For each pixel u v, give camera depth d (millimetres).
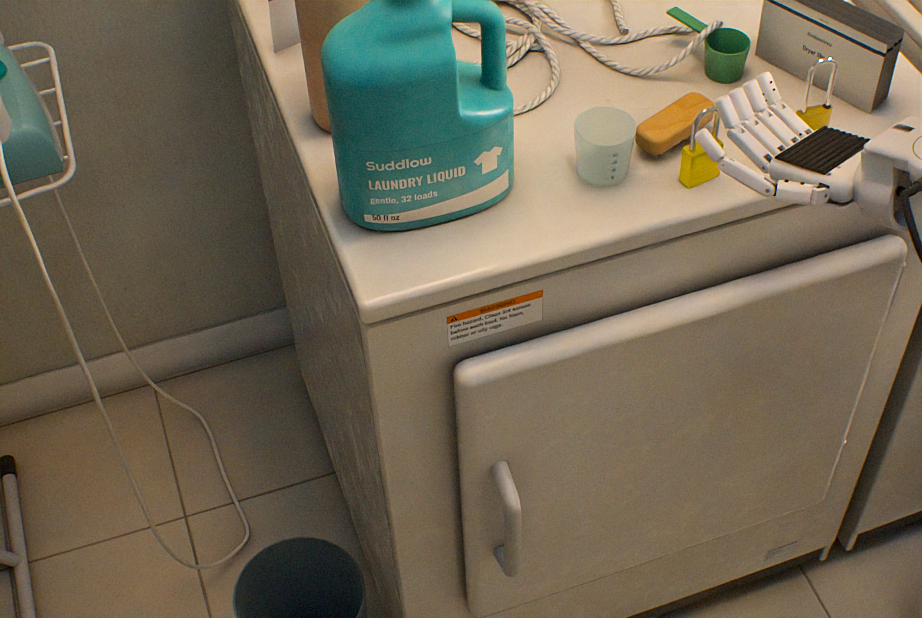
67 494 2126
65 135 1425
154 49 1805
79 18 1726
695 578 1823
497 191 1224
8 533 2077
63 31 1732
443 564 1547
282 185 1587
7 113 1310
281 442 2185
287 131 1350
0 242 1959
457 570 1569
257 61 1469
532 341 1262
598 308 1280
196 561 2031
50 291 1415
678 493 1540
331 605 1888
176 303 2187
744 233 1272
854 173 1086
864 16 1279
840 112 1317
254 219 2108
